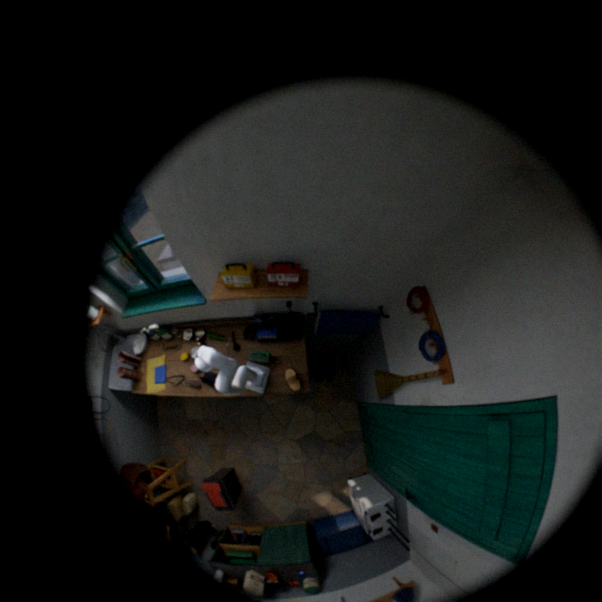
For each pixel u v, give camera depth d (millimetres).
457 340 675
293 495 1347
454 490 564
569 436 145
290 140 159
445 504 586
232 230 379
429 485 756
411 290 899
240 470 1227
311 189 335
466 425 597
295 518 1207
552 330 254
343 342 2067
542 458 215
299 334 1157
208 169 131
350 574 547
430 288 815
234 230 383
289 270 575
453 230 530
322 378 1959
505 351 441
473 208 388
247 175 215
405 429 1074
